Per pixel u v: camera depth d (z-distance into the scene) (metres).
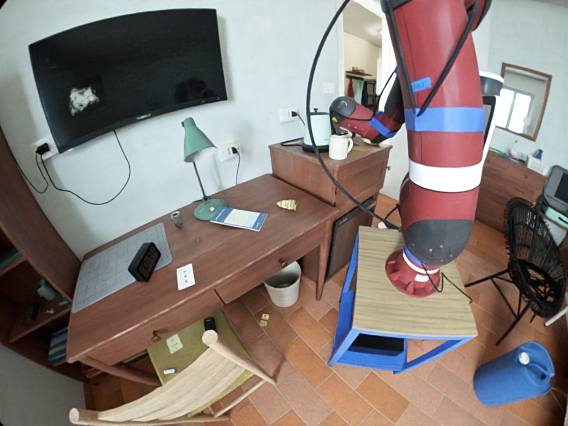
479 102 0.119
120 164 0.594
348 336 0.485
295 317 1.091
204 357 0.261
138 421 0.196
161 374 0.461
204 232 0.677
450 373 0.624
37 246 0.323
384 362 0.688
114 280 0.474
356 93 3.837
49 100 0.268
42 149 0.308
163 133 0.663
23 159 0.287
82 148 0.458
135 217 0.724
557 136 0.720
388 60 1.426
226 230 0.680
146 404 0.177
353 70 3.365
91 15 0.235
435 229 0.216
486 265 1.153
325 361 0.847
